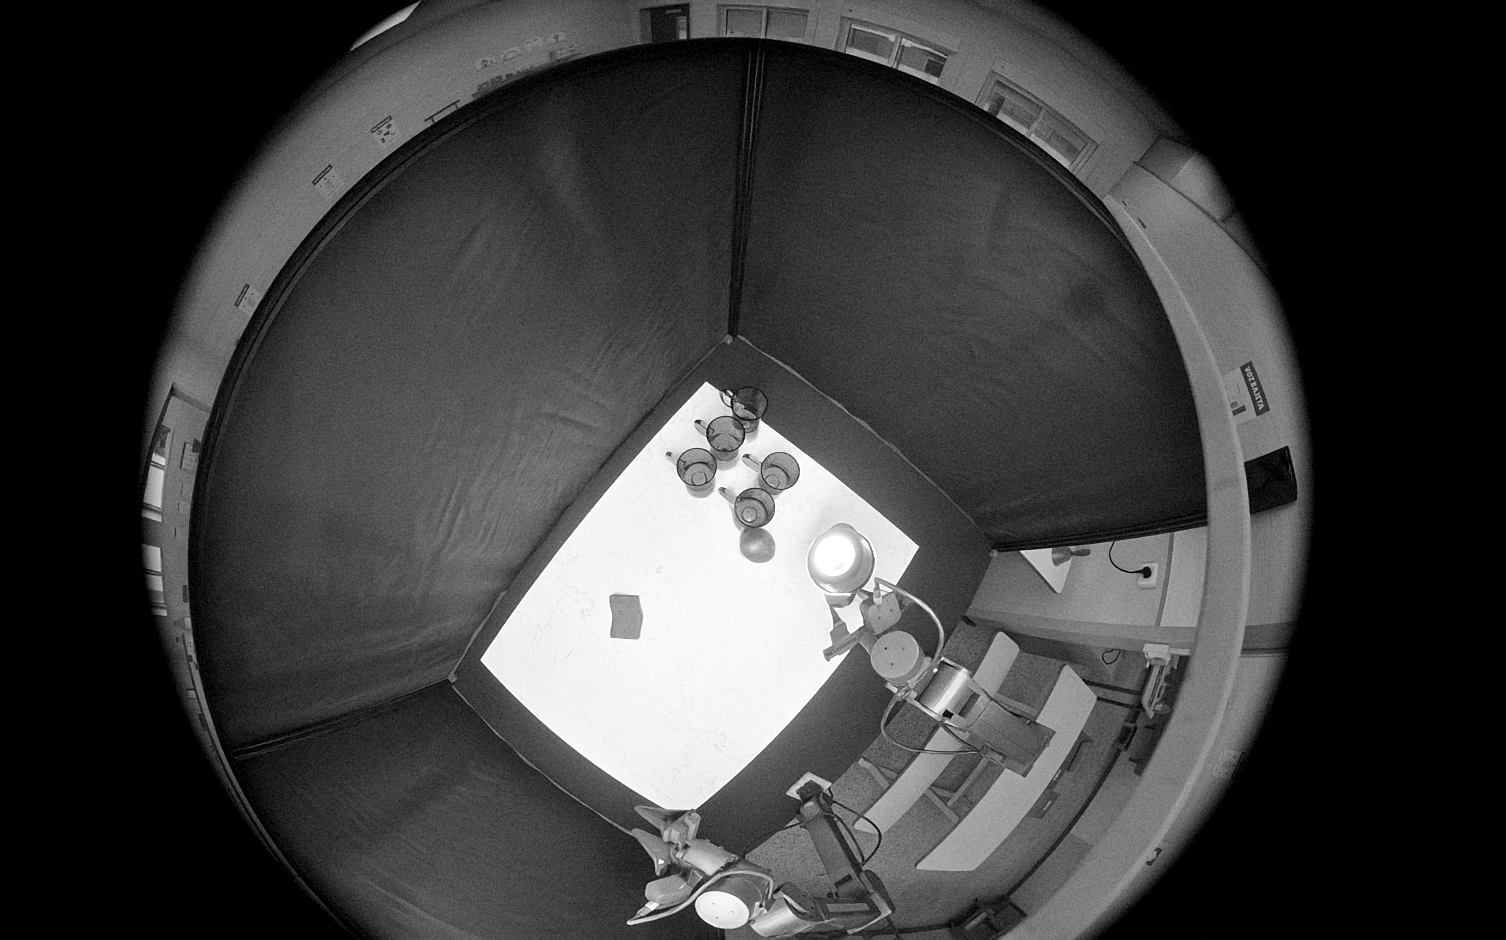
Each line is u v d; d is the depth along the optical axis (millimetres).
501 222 201
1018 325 319
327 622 217
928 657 336
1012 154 136
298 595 162
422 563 393
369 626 307
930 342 472
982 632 1523
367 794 168
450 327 240
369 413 203
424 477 323
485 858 246
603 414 627
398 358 203
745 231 504
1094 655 806
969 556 756
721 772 631
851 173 300
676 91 187
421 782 304
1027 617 1032
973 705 289
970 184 209
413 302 183
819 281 530
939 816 1235
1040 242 202
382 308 156
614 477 769
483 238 200
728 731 657
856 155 269
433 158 96
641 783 614
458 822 287
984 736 274
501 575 651
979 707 289
